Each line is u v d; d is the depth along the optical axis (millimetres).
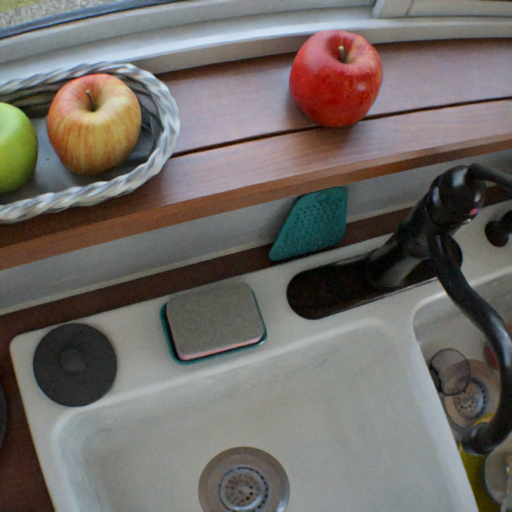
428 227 548
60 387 589
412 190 729
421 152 507
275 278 690
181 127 472
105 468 749
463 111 536
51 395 585
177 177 453
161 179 450
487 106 546
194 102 484
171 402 704
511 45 599
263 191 468
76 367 576
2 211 371
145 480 758
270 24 513
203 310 620
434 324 879
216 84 496
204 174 458
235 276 685
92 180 434
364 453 809
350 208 713
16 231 414
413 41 564
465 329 923
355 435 821
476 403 909
